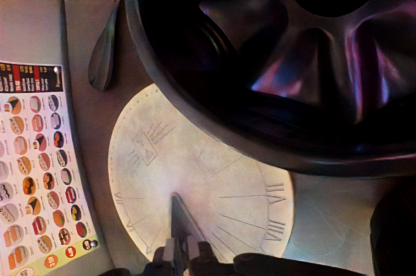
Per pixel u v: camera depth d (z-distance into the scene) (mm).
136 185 304
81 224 366
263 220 213
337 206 180
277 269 81
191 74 156
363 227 169
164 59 145
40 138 334
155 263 99
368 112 149
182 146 254
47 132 346
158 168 278
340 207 179
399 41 138
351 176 90
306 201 196
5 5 326
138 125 287
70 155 376
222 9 202
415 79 138
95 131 355
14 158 295
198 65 173
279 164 108
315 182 190
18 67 315
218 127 124
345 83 157
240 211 226
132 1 148
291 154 105
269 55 188
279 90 191
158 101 265
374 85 150
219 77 179
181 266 129
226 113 131
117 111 318
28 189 304
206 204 247
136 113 287
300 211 200
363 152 89
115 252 380
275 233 208
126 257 362
